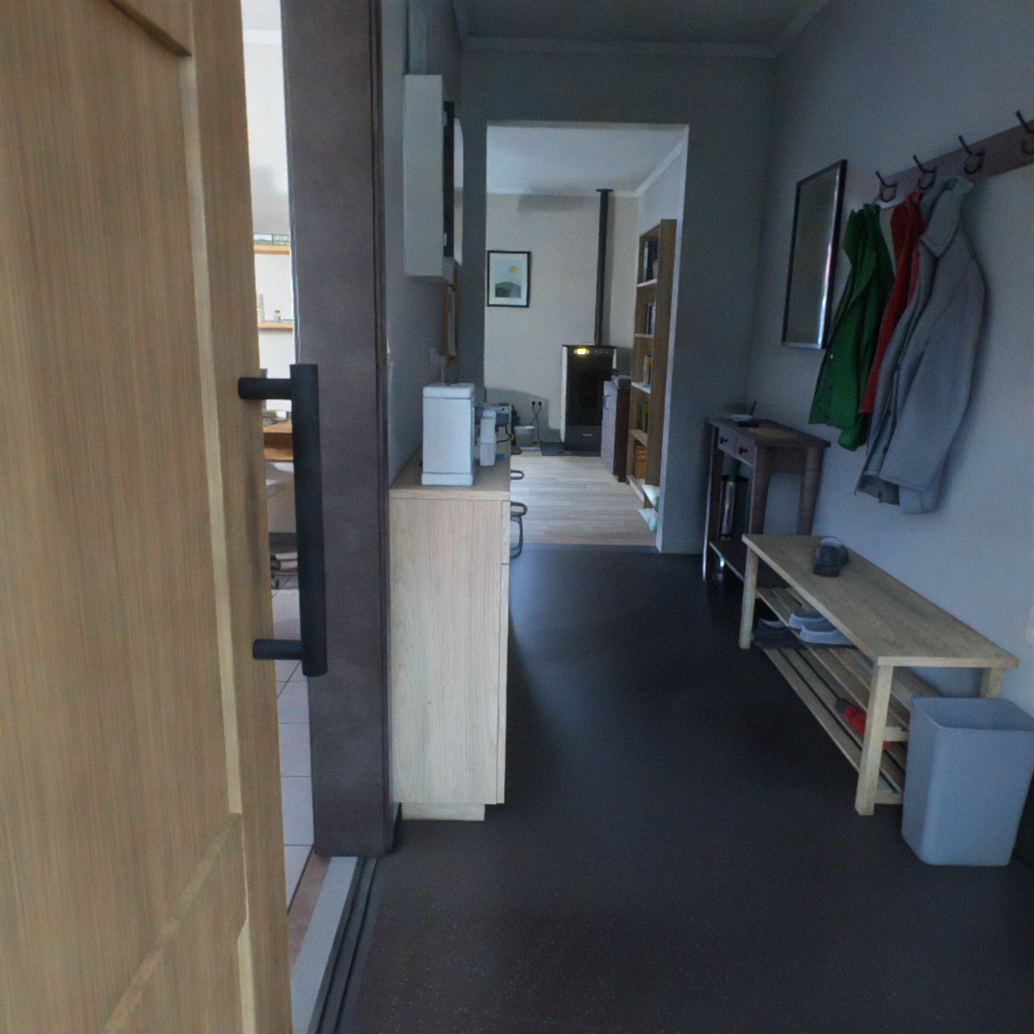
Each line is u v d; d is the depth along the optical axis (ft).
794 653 9.764
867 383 8.509
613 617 11.500
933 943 5.486
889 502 7.939
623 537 15.916
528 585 12.833
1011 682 6.633
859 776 6.940
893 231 8.266
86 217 1.394
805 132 11.593
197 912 1.886
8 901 1.214
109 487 1.491
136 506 1.601
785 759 7.789
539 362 28.200
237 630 2.118
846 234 8.861
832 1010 4.925
